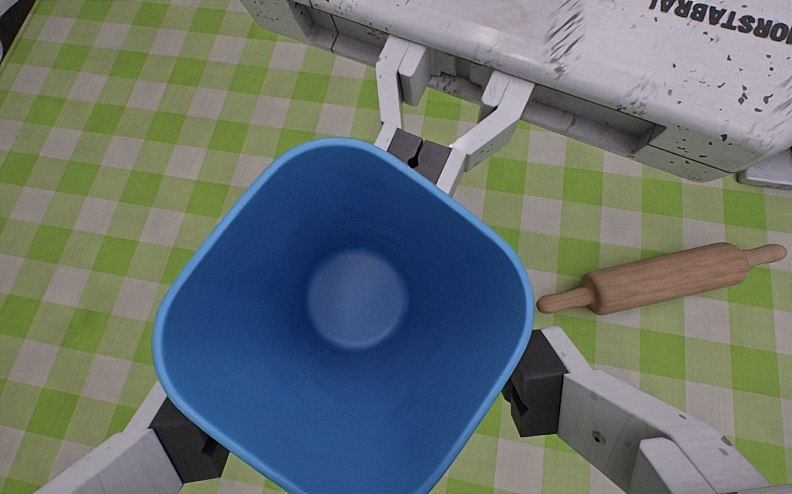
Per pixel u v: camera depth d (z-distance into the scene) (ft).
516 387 0.276
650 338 1.215
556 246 1.314
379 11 0.414
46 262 1.395
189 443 0.263
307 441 0.287
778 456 1.108
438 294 0.430
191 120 1.534
